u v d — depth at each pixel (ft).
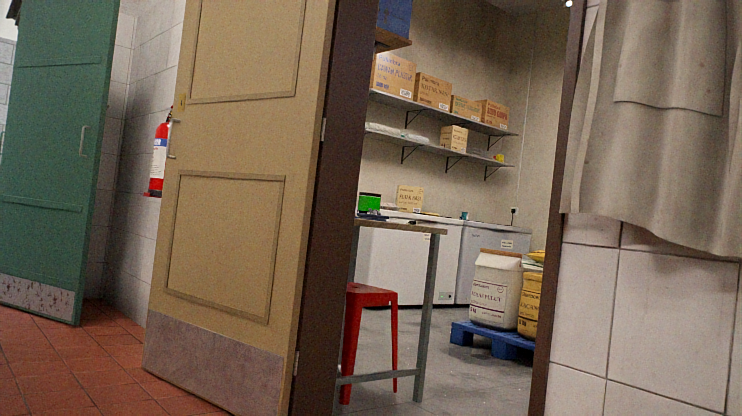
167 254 7.587
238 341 6.481
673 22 3.246
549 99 20.107
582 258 3.674
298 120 6.193
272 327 6.149
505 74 21.481
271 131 6.464
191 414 6.387
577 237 3.717
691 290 3.143
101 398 6.561
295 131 6.207
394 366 8.050
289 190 6.180
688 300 3.150
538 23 20.826
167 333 7.405
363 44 6.438
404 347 11.078
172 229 7.543
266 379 6.126
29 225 10.488
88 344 8.754
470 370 9.845
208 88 7.339
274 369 6.061
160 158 8.977
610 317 3.487
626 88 3.334
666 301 3.240
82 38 10.173
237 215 6.714
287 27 6.455
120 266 11.719
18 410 5.952
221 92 7.150
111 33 9.829
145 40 12.035
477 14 20.250
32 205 10.474
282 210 6.222
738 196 2.797
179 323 7.254
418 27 18.395
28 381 6.842
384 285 15.330
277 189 6.306
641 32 3.305
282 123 6.356
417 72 18.474
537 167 20.199
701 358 3.068
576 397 3.605
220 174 6.981
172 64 10.488
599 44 3.479
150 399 6.719
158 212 10.225
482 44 20.517
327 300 6.300
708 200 3.030
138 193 11.303
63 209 10.029
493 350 11.144
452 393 8.345
